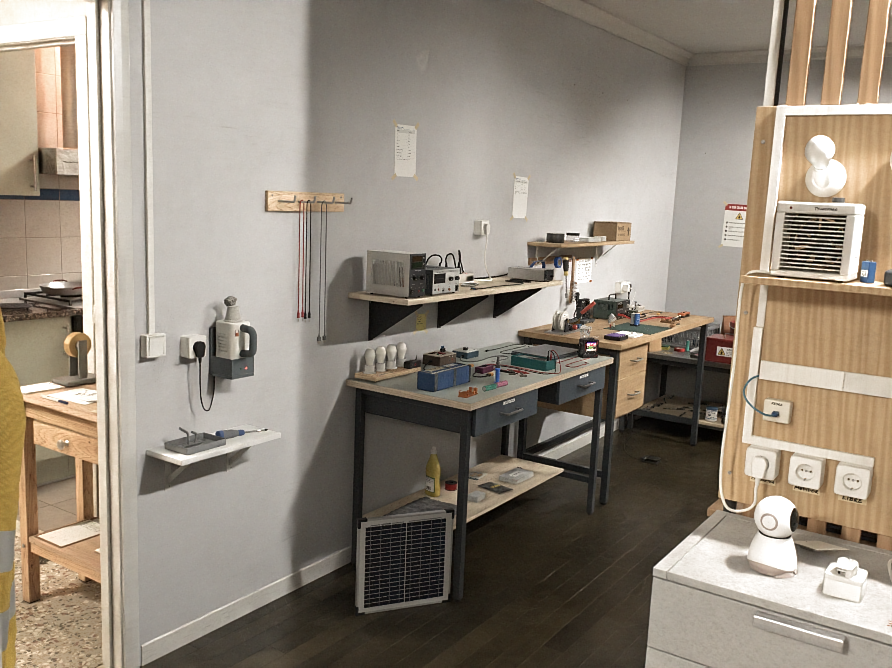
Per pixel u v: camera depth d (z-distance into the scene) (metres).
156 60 2.576
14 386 1.074
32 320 4.194
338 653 2.941
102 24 2.449
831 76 1.922
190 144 2.716
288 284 3.154
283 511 3.288
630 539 4.047
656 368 6.512
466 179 4.039
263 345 3.089
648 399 6.454
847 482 1.975
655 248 6.175
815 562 1.875
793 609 1.659
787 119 1.983
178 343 2.776
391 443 3.812
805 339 2.015
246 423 3.069
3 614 1.069
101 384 2.626
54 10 3.217
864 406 1.961
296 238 3.158
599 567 3.723
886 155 1.880
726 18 4.932
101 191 2.529
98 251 2.560
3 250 4.608
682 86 6.204
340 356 3.449
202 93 2.729
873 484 1.969
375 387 3.408
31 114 4.297
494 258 4.341
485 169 4.165
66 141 4.623
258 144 2.949
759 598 1.693
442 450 4.168
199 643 2.967
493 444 4.578
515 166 4.397
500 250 4.380
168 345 2.744
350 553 3.657
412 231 3.741
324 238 3.283
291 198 3.089
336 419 3.478
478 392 3.350
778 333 2.047
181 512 2.876
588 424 5.433
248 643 2.980
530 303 4.719
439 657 2.943
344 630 3.096
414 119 3.651
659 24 5.173
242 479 3.088
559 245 4.494
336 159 3.282
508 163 4.336
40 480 4.409
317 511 3.454
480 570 3.640
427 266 3.587
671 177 6.257
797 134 1.975
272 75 2.962
